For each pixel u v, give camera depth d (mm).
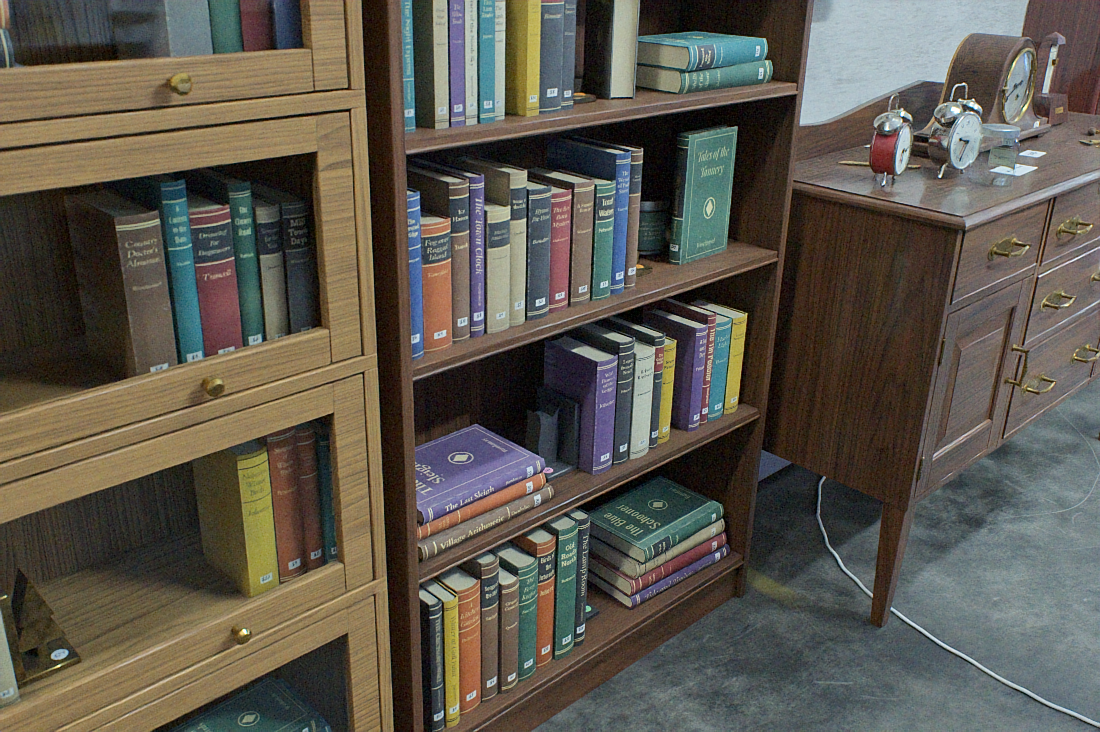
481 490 1620
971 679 2045
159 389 1133
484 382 1916
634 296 1706
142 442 1141
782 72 1858
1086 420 3150
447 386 1853
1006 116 2301
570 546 1817
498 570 1713
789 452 2219
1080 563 2432
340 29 1156
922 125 2539
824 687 2013
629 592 2038
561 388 1827
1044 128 2496
